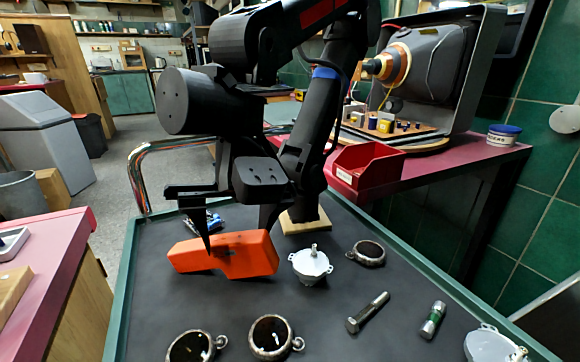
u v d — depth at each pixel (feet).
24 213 5.400
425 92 2.531
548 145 2.537
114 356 0.849
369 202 2.023
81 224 1.266
